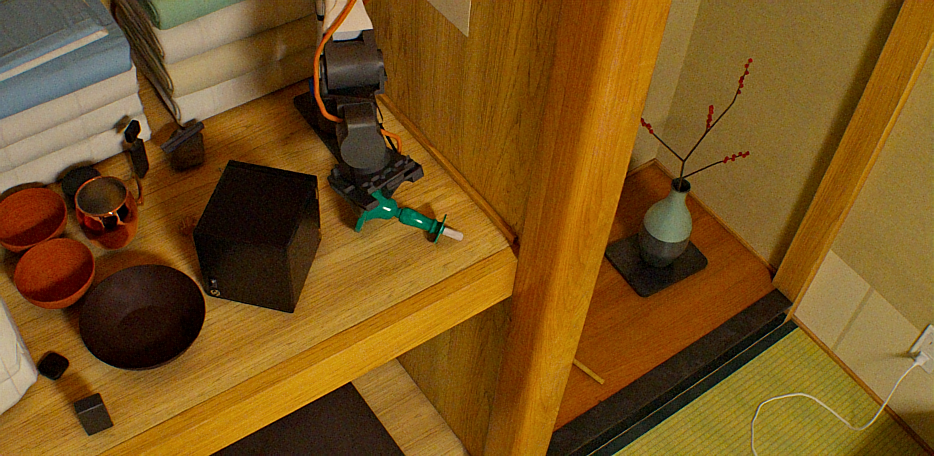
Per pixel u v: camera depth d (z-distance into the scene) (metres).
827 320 2.300
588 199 1.275
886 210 2.001
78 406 1.185
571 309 1.488
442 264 1.457
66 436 1.220
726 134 2.334
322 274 1.429
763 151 2.249
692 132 2.440
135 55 1.706
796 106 2.098
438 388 2.087
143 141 1.570
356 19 1.235
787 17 2.010
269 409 1.330
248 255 1.292
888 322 2.125
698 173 2.488
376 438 2.092
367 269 1.441
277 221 1.301
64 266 1.385
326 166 1.574
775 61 2.095
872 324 2.172
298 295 1.382
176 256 1.432
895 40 1.755
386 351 1.418
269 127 1.625
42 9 1.427
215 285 1.355
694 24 2.264
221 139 1.599
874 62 1.863
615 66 1.096
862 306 2.178
